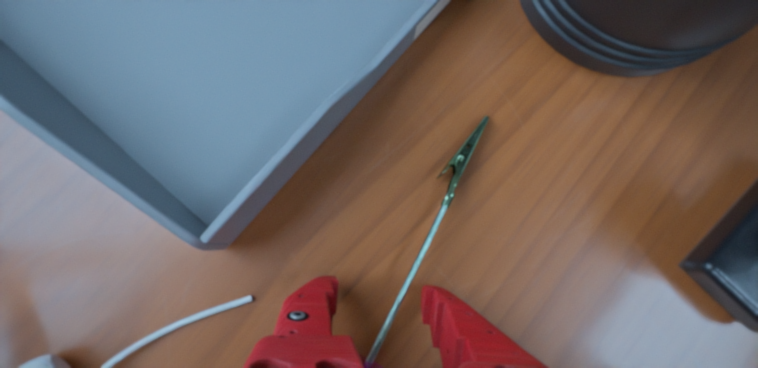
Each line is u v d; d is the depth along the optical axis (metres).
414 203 0.164
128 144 0.161
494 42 0.173
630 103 0.170
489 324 0.123
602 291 0.159
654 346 0.157
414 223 0.163
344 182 0.165
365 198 0.164
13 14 0.169
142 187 0.137
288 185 0.165
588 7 0.142
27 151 0.167
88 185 0.165
